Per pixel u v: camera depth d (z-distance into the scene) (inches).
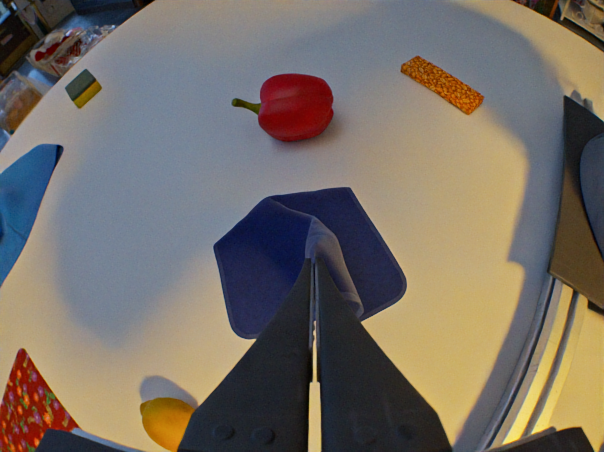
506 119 13.15
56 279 12.27
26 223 14.03
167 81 17.27
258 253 11.57
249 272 11.34
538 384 6.98
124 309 11.27
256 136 14.09
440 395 8.77
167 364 10.20
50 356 10.58
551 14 33.60
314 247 7.18
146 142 15.05
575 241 8.41
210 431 2.09
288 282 11.02
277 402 2.49
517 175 11.77
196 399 9.58
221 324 10.68
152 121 15.73
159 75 17.79
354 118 13.91
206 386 9.77
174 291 11.39
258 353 3.29
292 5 19.81
